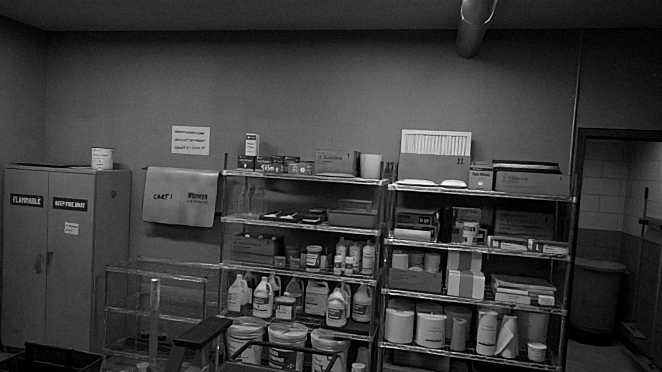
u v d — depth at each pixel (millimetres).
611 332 5111
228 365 1964
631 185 5289
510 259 3571
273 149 3956
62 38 4370
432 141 3502
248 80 3979
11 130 4110
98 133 4329
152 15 3691
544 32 3448
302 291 3770
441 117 3638
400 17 3383
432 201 3682
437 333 3261
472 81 3576
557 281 3503
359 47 3757
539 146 3490
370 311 3630
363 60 3754
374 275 3322
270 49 3924
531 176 3054
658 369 4215
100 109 4313
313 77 3852
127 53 4225
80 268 3880
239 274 3697
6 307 4067
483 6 2428
